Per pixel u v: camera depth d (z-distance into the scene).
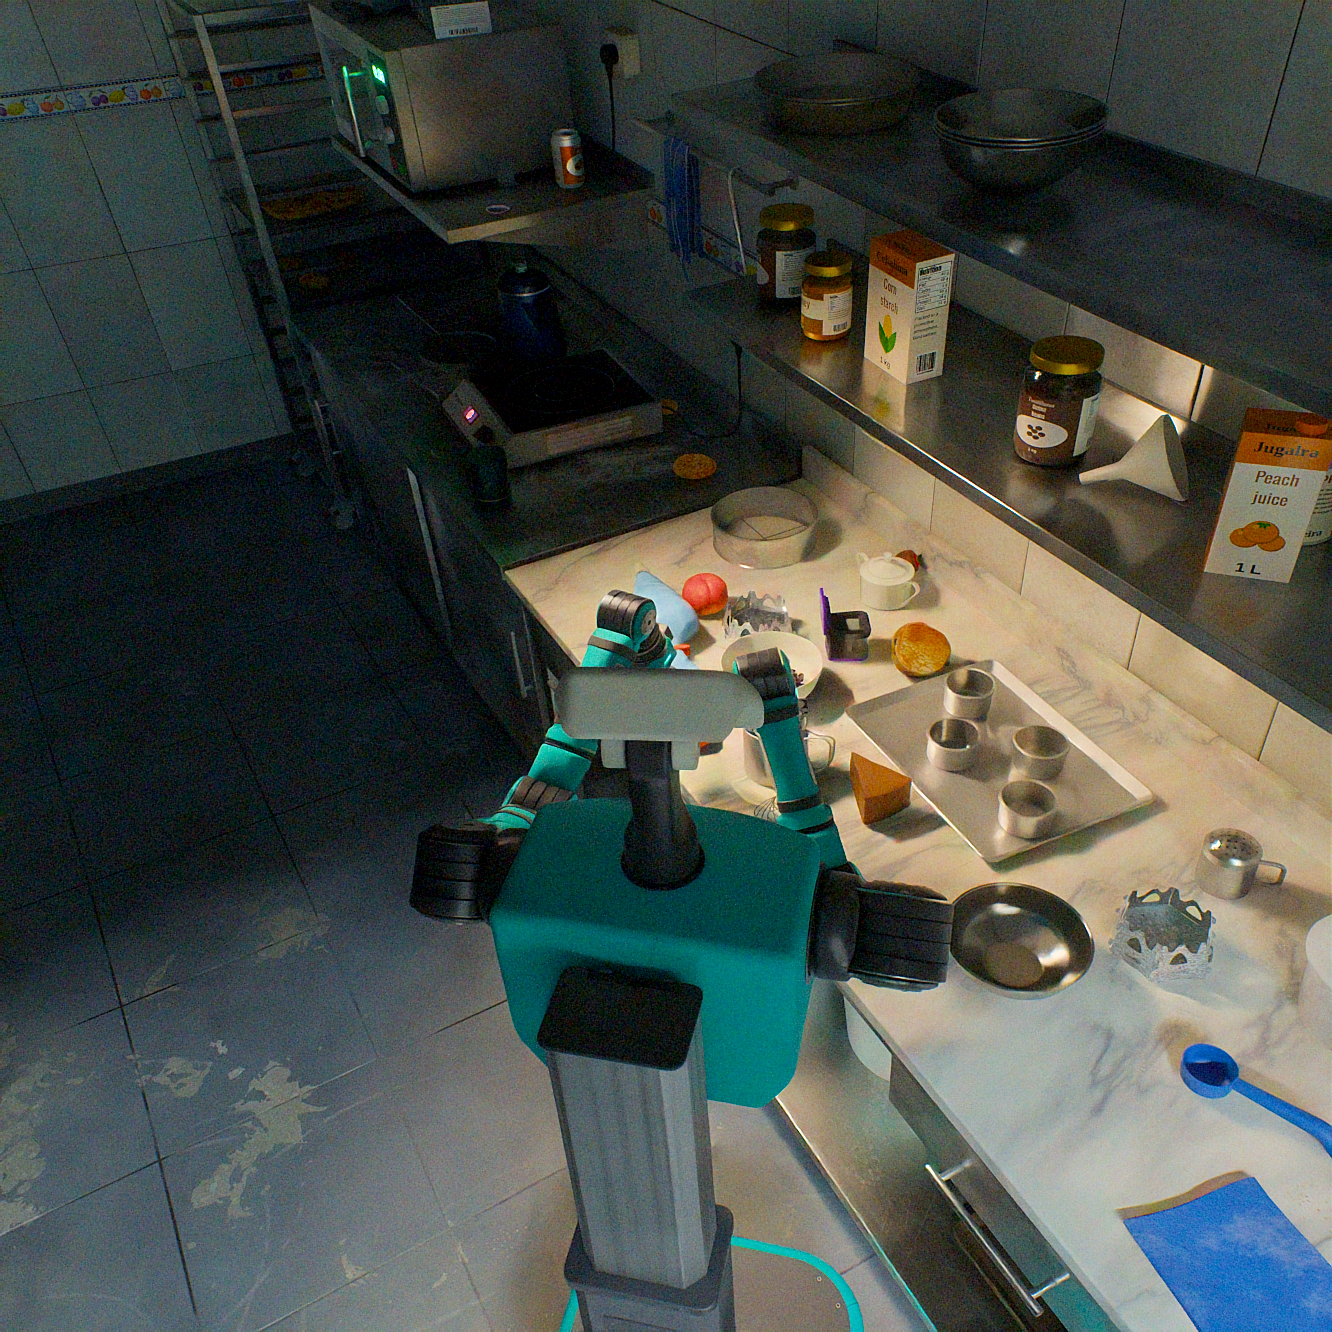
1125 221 1.591
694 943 1.186
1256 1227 1.463
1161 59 1.662
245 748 3.453
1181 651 2.001
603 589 2.482
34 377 4.177
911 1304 2.099
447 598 3.418
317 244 4.335
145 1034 2.764
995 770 2.039
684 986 1.189
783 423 2.835
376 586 4.026
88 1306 2.341
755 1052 1.270
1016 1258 1.636
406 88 2.806
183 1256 2.396
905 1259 2.124
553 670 2.575
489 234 2.839
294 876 3.086
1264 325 1.349
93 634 3.887
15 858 3.183
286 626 3.879
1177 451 1.737
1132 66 1.703
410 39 2.815
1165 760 2.047
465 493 2.788
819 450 2.739
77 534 4.329
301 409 4.631
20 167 3.846
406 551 3.536
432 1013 2.760
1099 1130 1.563
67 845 3.207
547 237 2.980
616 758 1.139
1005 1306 2.049
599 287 3.456
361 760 3.394
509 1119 2.559
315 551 4.197
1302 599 1.528
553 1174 2.469
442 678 3.650
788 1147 2.487
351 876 3.075
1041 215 1.623
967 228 1.605
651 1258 1.369
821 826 1.607
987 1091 1.606
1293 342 1.316
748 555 2.497
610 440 2.894
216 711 3.580
